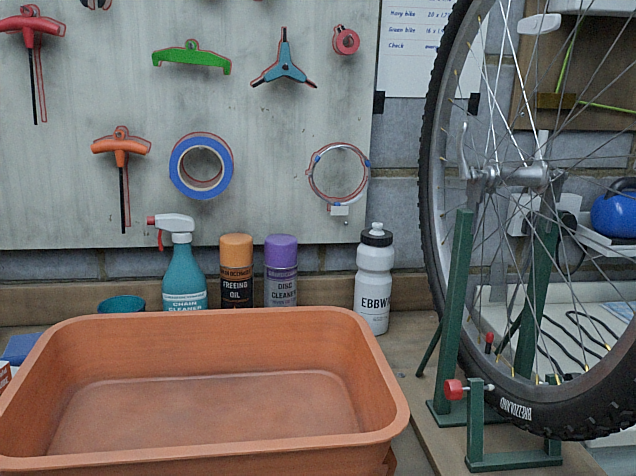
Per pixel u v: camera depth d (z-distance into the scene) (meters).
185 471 0.566
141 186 0.997
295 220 1.062
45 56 0.903
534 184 0.700
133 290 1.080
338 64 0.975
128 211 1.009
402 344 1.049
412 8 0.995
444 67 0.898
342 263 1.151
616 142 1.148
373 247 1.022
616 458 0.883
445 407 0.801
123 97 0.942
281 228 1.063
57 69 0.912
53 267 1.065
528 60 1.049
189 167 0.998
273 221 1.056
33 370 0.684
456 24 0.836
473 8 0.789
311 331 0.861
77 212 0.996
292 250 1.006
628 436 0.831
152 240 1.034
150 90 0.944
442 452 0.741
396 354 1.014
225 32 0.930
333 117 1.005
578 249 1.223
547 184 0.683
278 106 0.984
